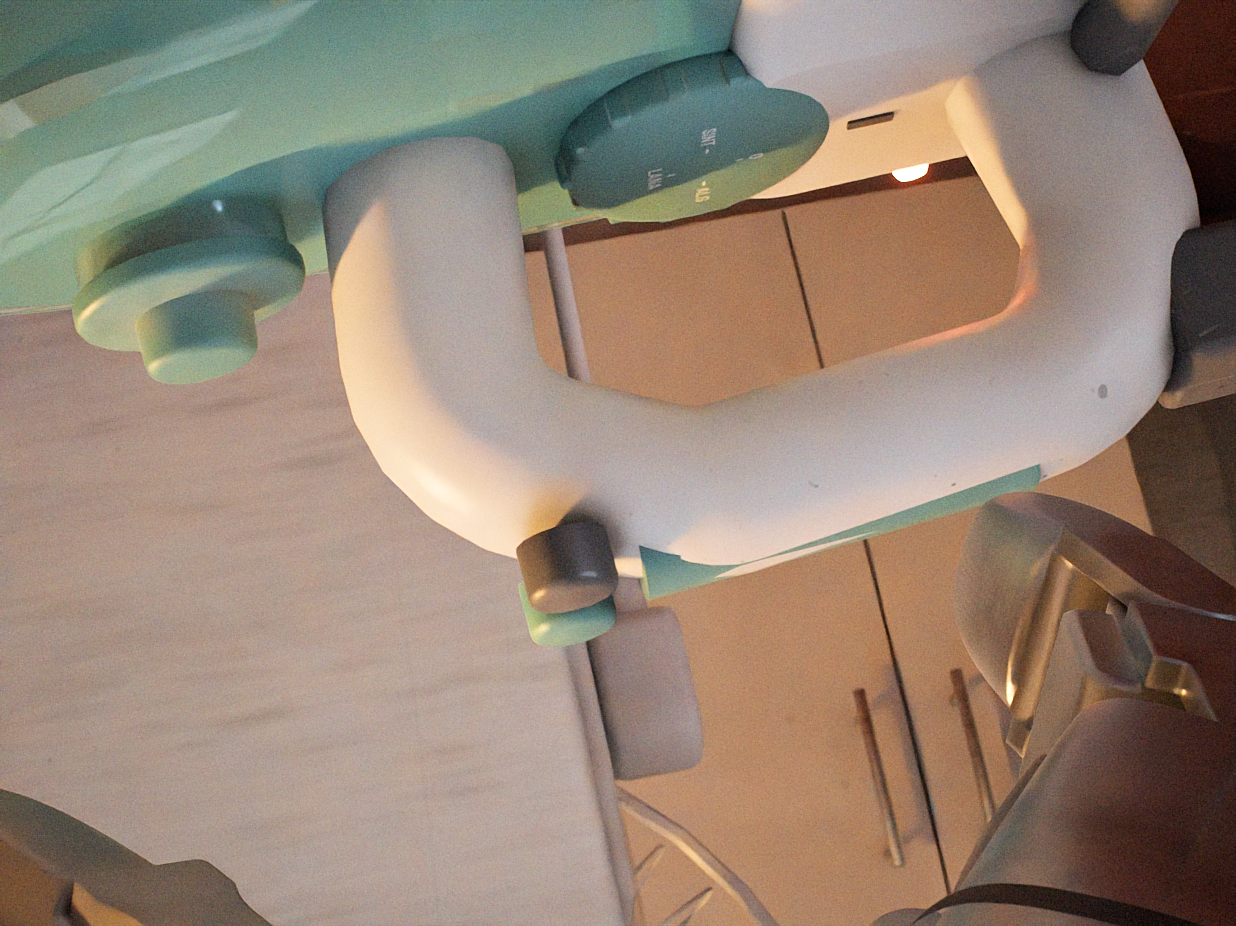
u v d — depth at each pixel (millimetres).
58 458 597
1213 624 252
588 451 402
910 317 2461
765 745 2314
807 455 403
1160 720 211
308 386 604
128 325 423
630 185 435
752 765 2308
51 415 600
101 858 215
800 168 451
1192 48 2523
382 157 418
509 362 408
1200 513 2821
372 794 570
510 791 571
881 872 2274
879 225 2494
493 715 577
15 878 213
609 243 2484
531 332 421
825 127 437
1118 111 422
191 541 590
